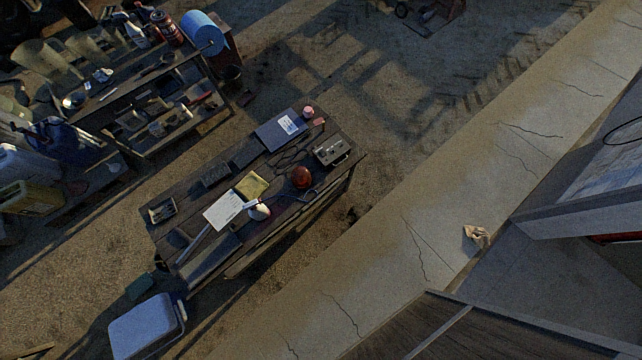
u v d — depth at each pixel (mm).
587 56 2684
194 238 1234
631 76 2558
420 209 2053
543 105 2441
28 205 1785
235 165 1406
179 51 1759
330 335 1714
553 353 715
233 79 2433
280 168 1391
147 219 1292
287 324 1746
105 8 2626
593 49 2723
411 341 1256
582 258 1870
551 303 1757
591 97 2465
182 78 2581
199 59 1791
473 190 2108
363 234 1983
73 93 1580
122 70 1699
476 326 1045
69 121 1536
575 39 2789
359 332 1716
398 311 1712
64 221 2043
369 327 1727
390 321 1653
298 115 1534
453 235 1962
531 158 2214
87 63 1734
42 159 2002
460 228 1983
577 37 2801
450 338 1080
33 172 1892
